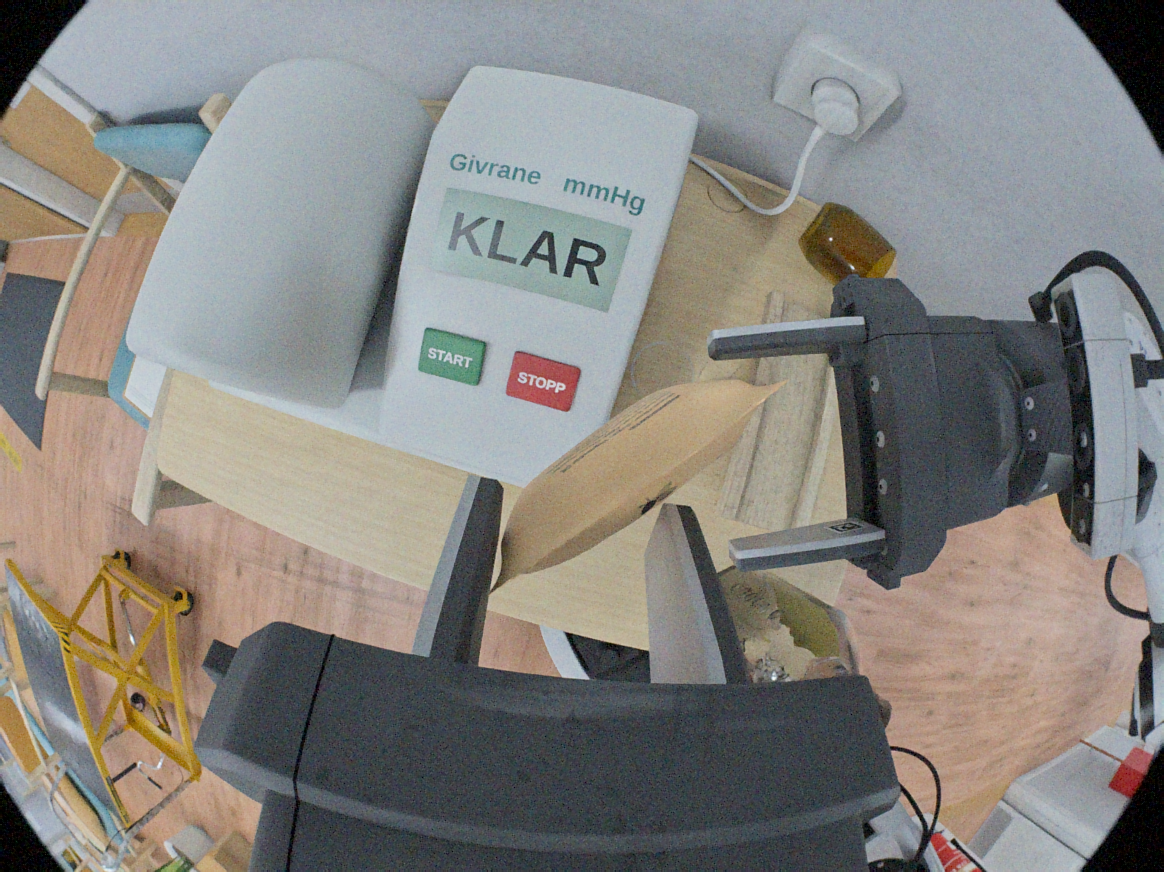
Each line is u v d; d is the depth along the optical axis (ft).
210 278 0.654
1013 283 1.215
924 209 1.185
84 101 0.771
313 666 0.165
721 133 1.307
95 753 1.542
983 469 0.444
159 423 1.519
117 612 3.552
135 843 2.941
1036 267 1.026
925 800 3.837
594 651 3.033
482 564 0.295
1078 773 2.826
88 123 0.926
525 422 1.083
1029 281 1.127
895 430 0.463
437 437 1.122
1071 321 0.256
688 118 0.832
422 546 1.365
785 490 1.380
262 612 3.641
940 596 3.845
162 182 2.724
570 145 0.825
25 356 3.457
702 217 1.403
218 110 0.992
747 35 0.825
